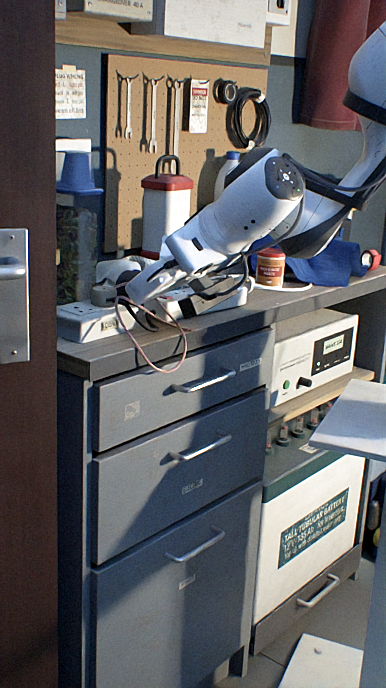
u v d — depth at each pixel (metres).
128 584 1.311
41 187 1.001
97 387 1.150
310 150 2.238
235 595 1.599
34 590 1.173
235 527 1.536
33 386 1.076
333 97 2.048
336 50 2.001
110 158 1.634
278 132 2.098
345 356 1.853
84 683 1.304
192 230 1.126
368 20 2.089
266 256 1.567
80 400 1.151
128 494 1.255
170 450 1.314
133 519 1.280
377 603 1.464
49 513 1.146
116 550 1.265
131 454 1.238
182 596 1.447
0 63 0.934
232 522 1.523
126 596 1.314
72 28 1.480
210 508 1.457
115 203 1.675
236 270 1.699
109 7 1.416
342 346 1.829
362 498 2.039
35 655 1.208
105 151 1.625
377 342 1.919
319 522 1.863
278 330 1.707
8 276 0.952
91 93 1.575
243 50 1.880
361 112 1.081
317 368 1.761
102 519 1.220
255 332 1.455
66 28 1.470
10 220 0.995
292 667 1.753
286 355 1.645
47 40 0.952
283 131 2.115
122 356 1.167
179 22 1.562
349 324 1.833
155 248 1.592
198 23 1.605
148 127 1.698
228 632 1.612
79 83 1.544
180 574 1.425
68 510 1.224
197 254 1.115
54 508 1.148
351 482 1.951
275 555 1.730
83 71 1.545
